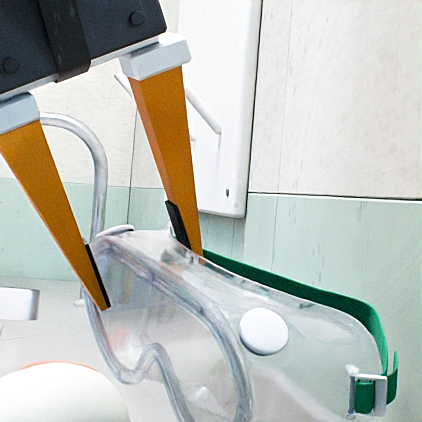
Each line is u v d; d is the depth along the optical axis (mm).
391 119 465
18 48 399
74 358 1034
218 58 904
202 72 996
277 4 731
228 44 856
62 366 547
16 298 1680
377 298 466
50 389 525
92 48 410
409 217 433
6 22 395
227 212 802
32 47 401
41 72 405
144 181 1632
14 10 395
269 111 732
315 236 583
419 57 434
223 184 829
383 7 487
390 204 459
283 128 684
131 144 1891
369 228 486
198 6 1063
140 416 789
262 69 768
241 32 799
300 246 615
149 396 871
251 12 783
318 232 577
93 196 1491
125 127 1889
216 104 895
